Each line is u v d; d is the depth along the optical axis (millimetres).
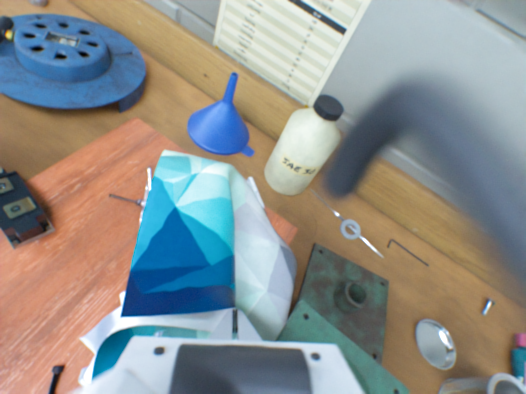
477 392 370
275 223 491
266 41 506
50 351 311
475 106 422
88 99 470
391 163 533
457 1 366
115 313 345
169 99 573
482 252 536
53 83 466
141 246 288
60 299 339
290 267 414
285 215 508
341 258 485
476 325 508
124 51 560
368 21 420
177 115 557
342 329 419
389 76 451
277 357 151
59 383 300
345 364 178
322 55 477
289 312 417
